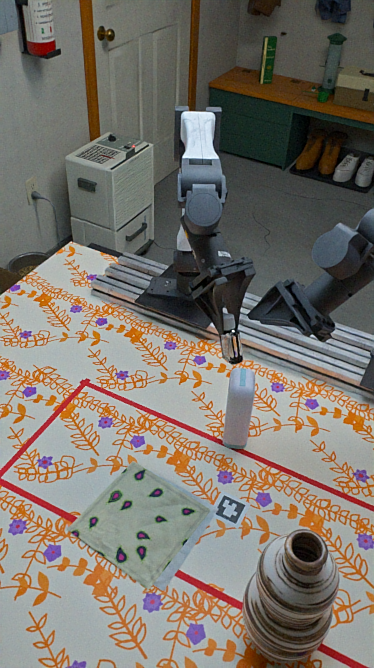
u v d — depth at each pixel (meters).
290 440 1.185
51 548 0.992
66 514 1.041
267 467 1.133
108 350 1.364
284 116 3.563
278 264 2.974
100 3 2.556
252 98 3.598
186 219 0.921
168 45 3.149
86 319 1.445
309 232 3.220
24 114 2.387
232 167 3.789
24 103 2.366
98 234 2.670
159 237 3.123
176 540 1.009
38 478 1.095
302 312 0.945
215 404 1.250
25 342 1.374
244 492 1.089
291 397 1.274
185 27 3.229
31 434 1.172
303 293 0.931
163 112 3.345
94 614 0.912
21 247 2.660
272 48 3.545
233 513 1.055
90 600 0.928
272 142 3.697
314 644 0.798
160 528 1.025
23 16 2.151
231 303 1.011
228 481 1.106
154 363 1.337
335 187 3.633
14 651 0.868
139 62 2.980
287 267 2.957
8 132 2.344
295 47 3.692
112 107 2.911
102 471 1.112
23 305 1.477
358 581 0.968
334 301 0.919
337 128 3.851
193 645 0.884
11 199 2.493
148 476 1.105
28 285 1.540
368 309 2.724
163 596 0.938
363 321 2.656
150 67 3.066
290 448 1.170
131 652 0.873
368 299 2.782
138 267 1.561
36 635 0.886
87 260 1.636
